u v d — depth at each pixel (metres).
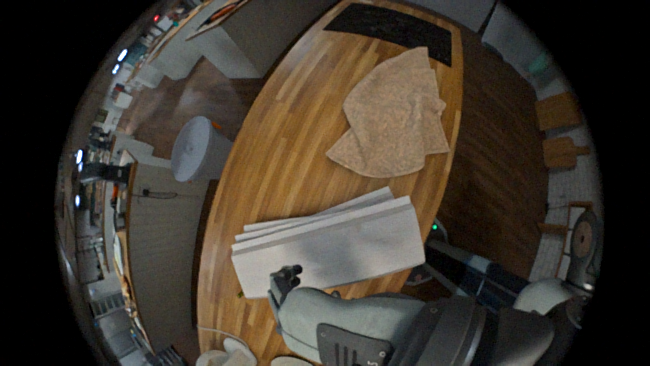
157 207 0.950
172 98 1.655
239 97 1.439
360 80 0.398
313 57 0.412
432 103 0.338
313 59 0.413
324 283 0.274
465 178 1.179
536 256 0.998
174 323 1.306
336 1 1.211
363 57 0.391
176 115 1.615
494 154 1.107
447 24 0.309
